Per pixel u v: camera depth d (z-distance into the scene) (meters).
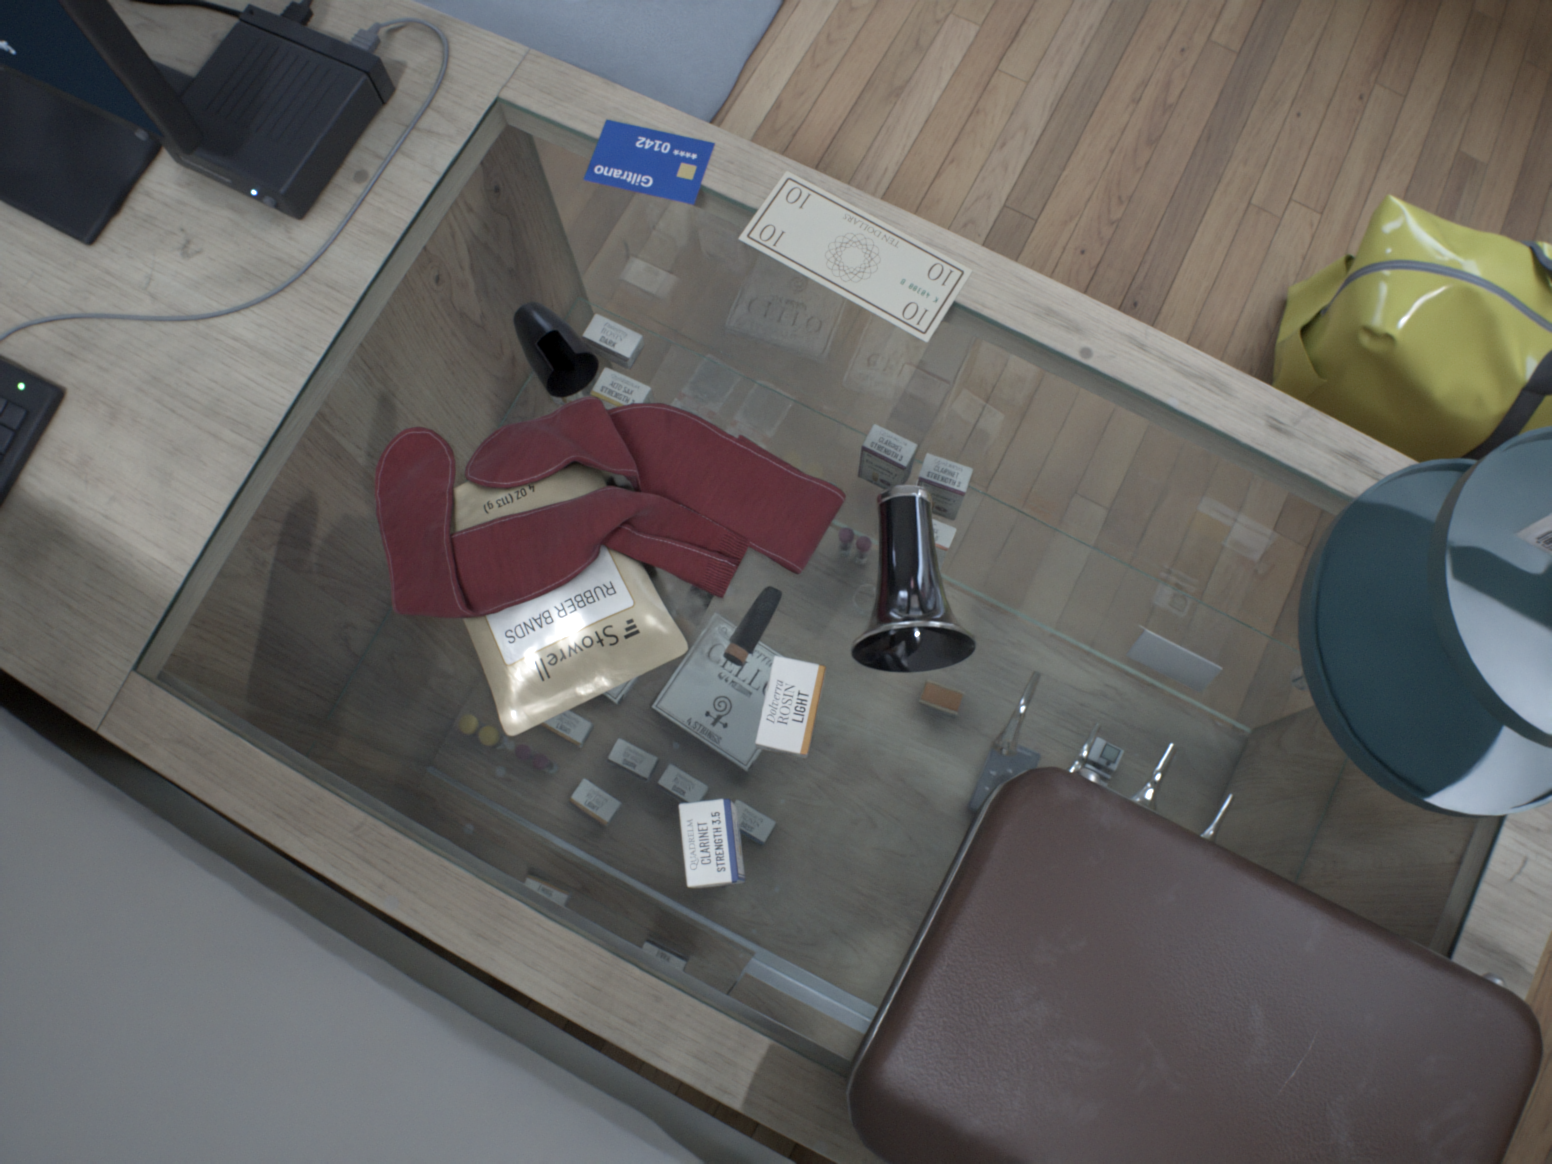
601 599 0.823
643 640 0.827
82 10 0.671
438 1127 0.598
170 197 0.934
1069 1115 0.683
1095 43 2.055
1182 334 1.928
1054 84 2.035
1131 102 2.027
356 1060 0.627
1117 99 2.029
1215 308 1.938
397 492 0.864
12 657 0.848
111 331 0.907
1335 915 0.709
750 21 2.054
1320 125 2.021
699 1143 0.867
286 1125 0.490
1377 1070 0.686
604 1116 0.800
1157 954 0.704
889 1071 0.690
